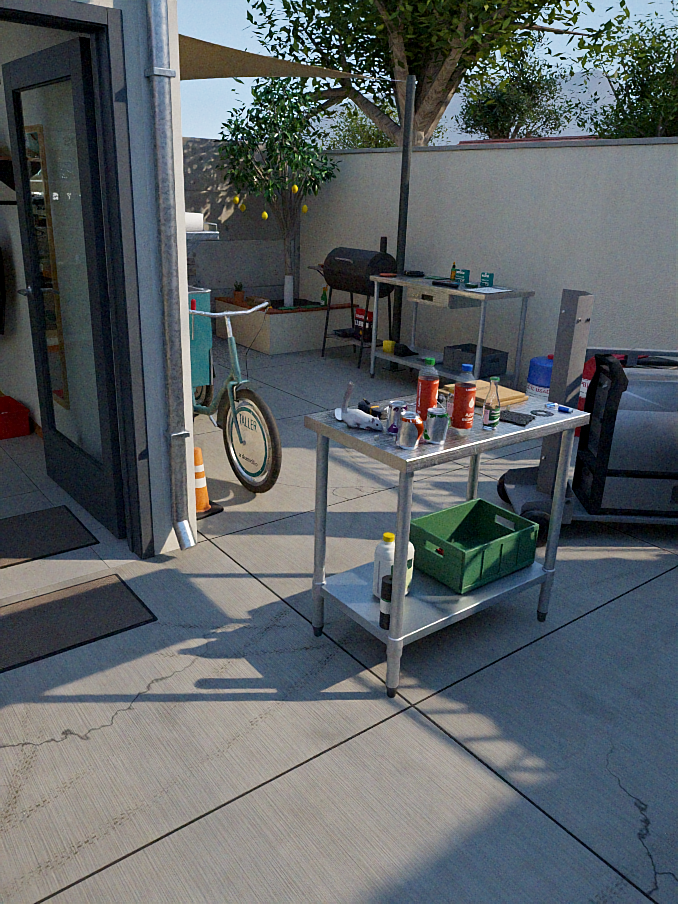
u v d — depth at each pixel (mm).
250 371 6396
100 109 2582
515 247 5827
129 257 2709
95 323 2998
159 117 2566
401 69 9299
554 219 5492
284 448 4523
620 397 3206
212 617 2722
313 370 6506
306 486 3955
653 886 1712
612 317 5252
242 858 1748
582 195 5270
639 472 3315
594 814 1907
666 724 2244
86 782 1954
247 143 7489
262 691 2331
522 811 1908
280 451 3575
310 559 3174
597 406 3479
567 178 5342
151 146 2653
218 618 2717
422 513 3669
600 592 2986
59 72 2797
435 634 2663
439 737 2159
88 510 3531
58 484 3839
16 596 2817
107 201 2688
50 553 3139
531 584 2638
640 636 2693
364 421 2233
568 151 5296
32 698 2265
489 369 5451
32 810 1860
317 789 1957
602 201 5153
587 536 3478
